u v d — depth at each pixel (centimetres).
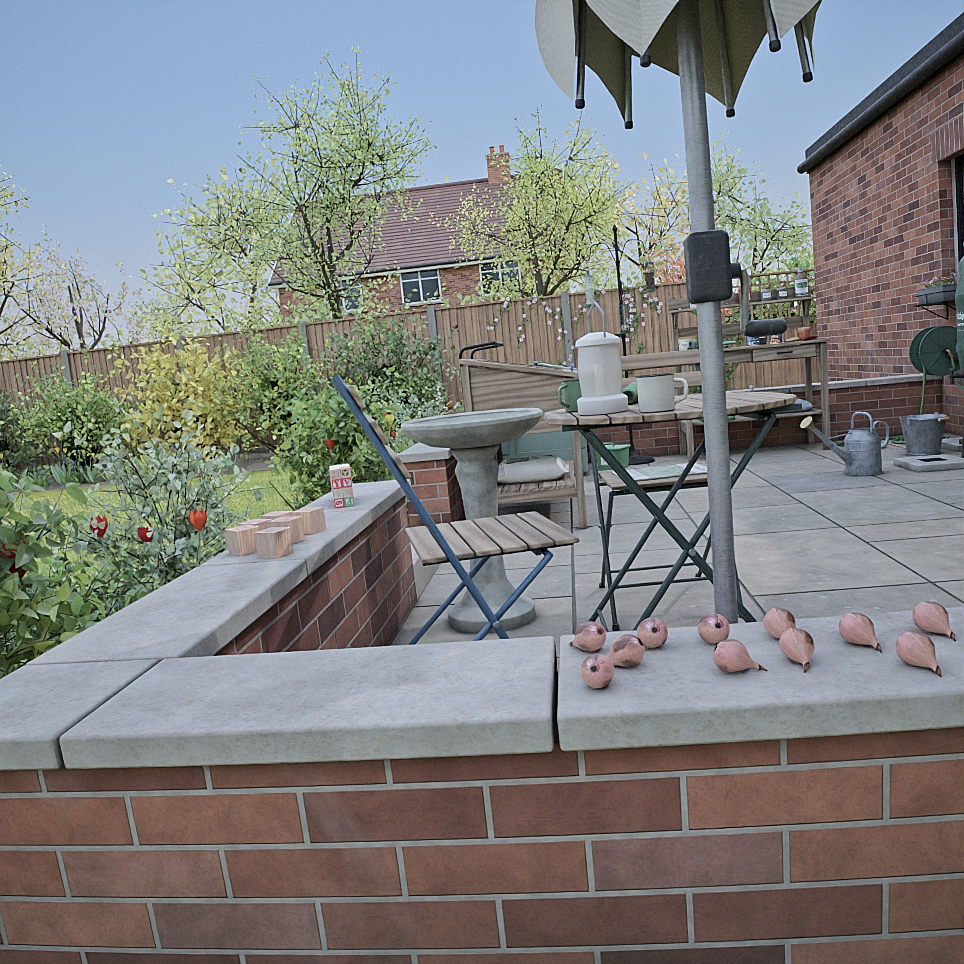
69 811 97.5
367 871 94.5
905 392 621.6
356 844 94.1
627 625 251.0
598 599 281.2
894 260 684.4
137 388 1141.6
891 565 283.9
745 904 90.4
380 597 251.0
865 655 93.3
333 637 201.4
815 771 87.0
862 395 625.3
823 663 92.4
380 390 953.6
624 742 86.0
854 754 86.3
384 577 258.2
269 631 161.1
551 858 91.8
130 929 99.4
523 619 261.2
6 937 101.8
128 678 111.3
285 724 91.0
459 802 91.8
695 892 90.8
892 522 347.2
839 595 257.7
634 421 171.9
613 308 1058.4
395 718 89.8
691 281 124.0
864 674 88.1
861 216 749.6
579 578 310.7
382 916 95.3
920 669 87.6
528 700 91.1
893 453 539.0
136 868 97.8
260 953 98.0
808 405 595.1
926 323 634.2
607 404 183.1
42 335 1509.2
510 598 172.2
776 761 87.3
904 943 89.3
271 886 96.2
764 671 92.0
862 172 735.4
